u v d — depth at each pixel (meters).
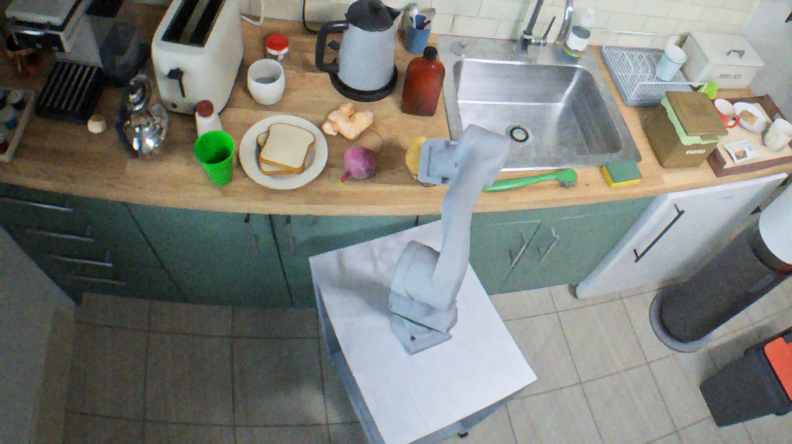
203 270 0.952
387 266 0.865
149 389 0.839
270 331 1.210
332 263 0.815
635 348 1.709
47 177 0.568
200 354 1.021
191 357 0.997
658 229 1.519
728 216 1.691
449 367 0.750
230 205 0.782
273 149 0.884
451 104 1.254
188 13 0.910
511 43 1.556
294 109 1.024
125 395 0.777
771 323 2.002
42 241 0.680
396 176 1.015
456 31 1.481
